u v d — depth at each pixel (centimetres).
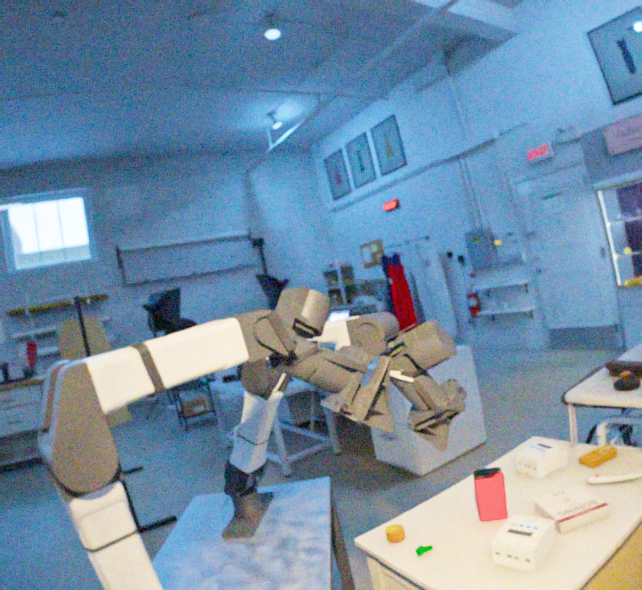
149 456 393.4
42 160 615.8
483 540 69.4
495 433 296.9
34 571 197.2
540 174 470.6
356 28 456.8
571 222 450.3
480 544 68.5
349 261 831.7
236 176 794.0
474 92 523.4
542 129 456.3
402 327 668.1
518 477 88.9
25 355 468.2
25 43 339.7
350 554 189.2
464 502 84.5
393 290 668.6
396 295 669.3
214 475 322.7
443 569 64.1
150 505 279.7
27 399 403.3
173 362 46.2
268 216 815.5
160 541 226.5
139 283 692.6
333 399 62.0
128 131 603.1
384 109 672.8
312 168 872.9
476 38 498.9
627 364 91.3
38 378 412.1
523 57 452.2
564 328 479.8
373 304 682.3
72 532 245.1
